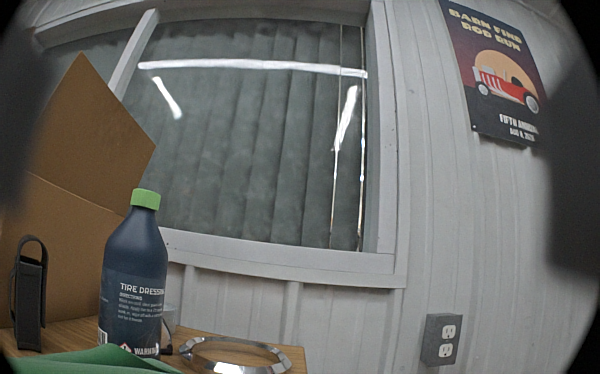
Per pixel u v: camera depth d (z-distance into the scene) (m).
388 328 0.568
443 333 0.497
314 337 0.578
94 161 0.397
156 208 0.298
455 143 0.691
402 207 0.628
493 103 0.704
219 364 0.312
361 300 0.596
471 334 0.549
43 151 0.274
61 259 0.335
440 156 0.682
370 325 0.582
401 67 0.730
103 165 0.425
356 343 0.570
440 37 0.795
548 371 0.499
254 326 0.584
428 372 0.544
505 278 0.594
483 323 0.567
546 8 0.848
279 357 0.394
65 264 0.345
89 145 0.371
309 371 0.557
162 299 0.276
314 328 0.584
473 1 0.874
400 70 0.727
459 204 0.649
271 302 0.600
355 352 0.565
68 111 0.299
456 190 0.656
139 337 0.238
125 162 0.493
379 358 0.560
